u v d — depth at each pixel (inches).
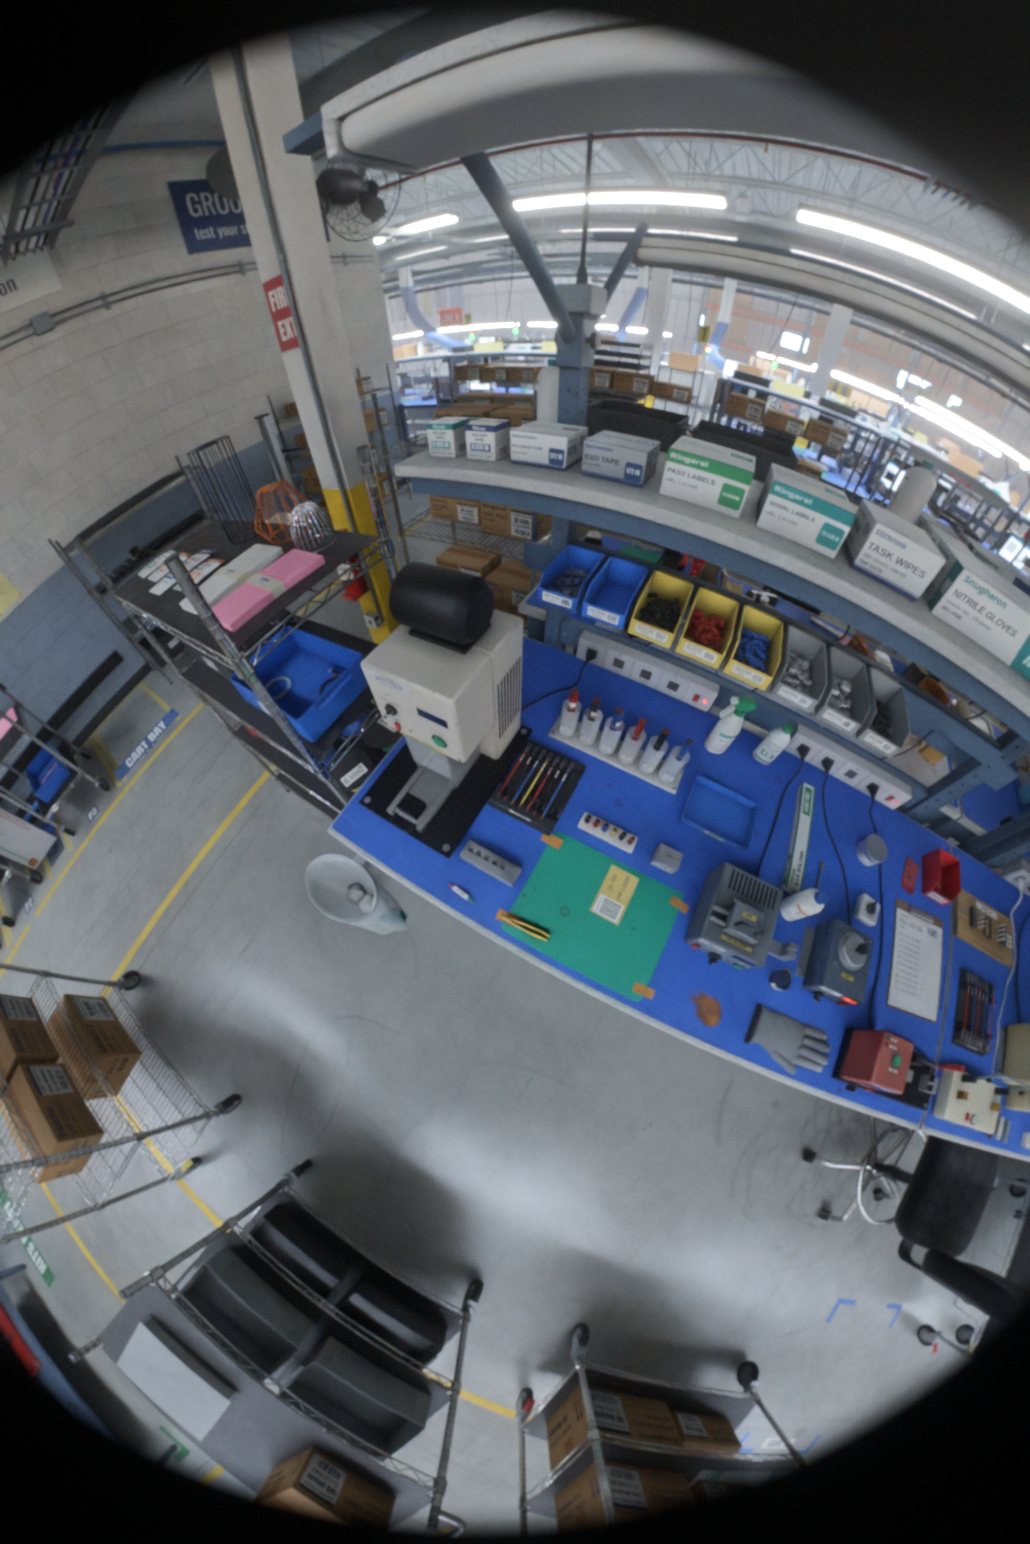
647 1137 44.51
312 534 32.84
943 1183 16.48
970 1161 16.42
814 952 27.67
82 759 92.59
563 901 33.72
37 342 30.97
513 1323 28.18
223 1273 19.12
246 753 87.88
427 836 37.35
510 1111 48.90
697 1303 26.35
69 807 83.24
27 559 59.59
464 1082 51.73
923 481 18.10
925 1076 18.42
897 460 60.55
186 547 37.76
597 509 20.87
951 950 25.11
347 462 54.87
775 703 42.08
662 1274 30.78
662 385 81.09
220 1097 48.99
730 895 28.93
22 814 81.15
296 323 32.96
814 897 26.94
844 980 24.08
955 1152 18.14
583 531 133.84
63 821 80.81
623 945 31.25
